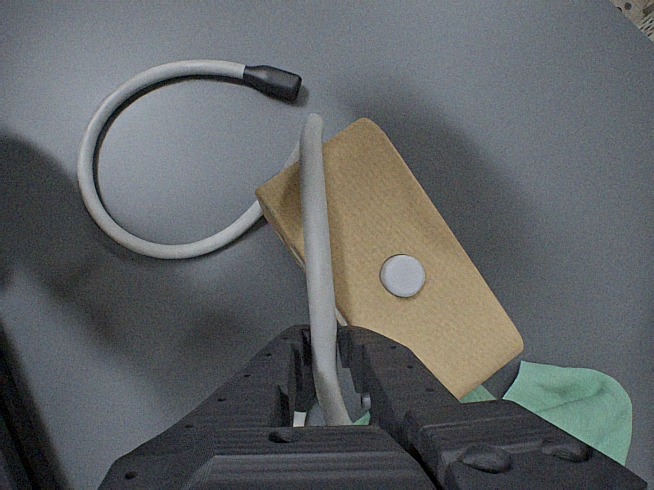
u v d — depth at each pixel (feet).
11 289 0.723
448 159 0.805
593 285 0.836
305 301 0.776
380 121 0.791
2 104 0.721
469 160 0.809
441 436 0.178
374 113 0.790
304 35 0.777
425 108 0.800
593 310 0.836
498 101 0.816
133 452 0.206
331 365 0.391
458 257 0.461
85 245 0.736
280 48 0.772
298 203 0.443
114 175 0.741
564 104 0.830
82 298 0.735
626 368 0.844
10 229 0.723
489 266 0.813
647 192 0.849
